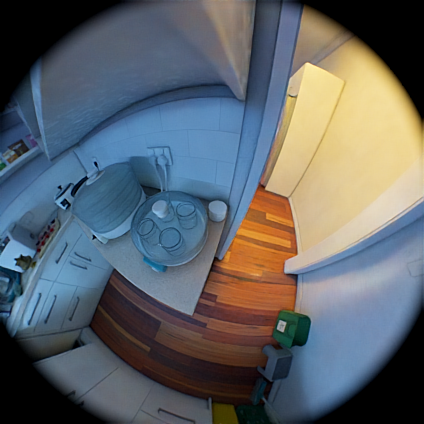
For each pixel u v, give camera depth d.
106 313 0.581
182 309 0.226
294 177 1.502
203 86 0.145
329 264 0.568
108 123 0.253
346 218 0.489
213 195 0.450
